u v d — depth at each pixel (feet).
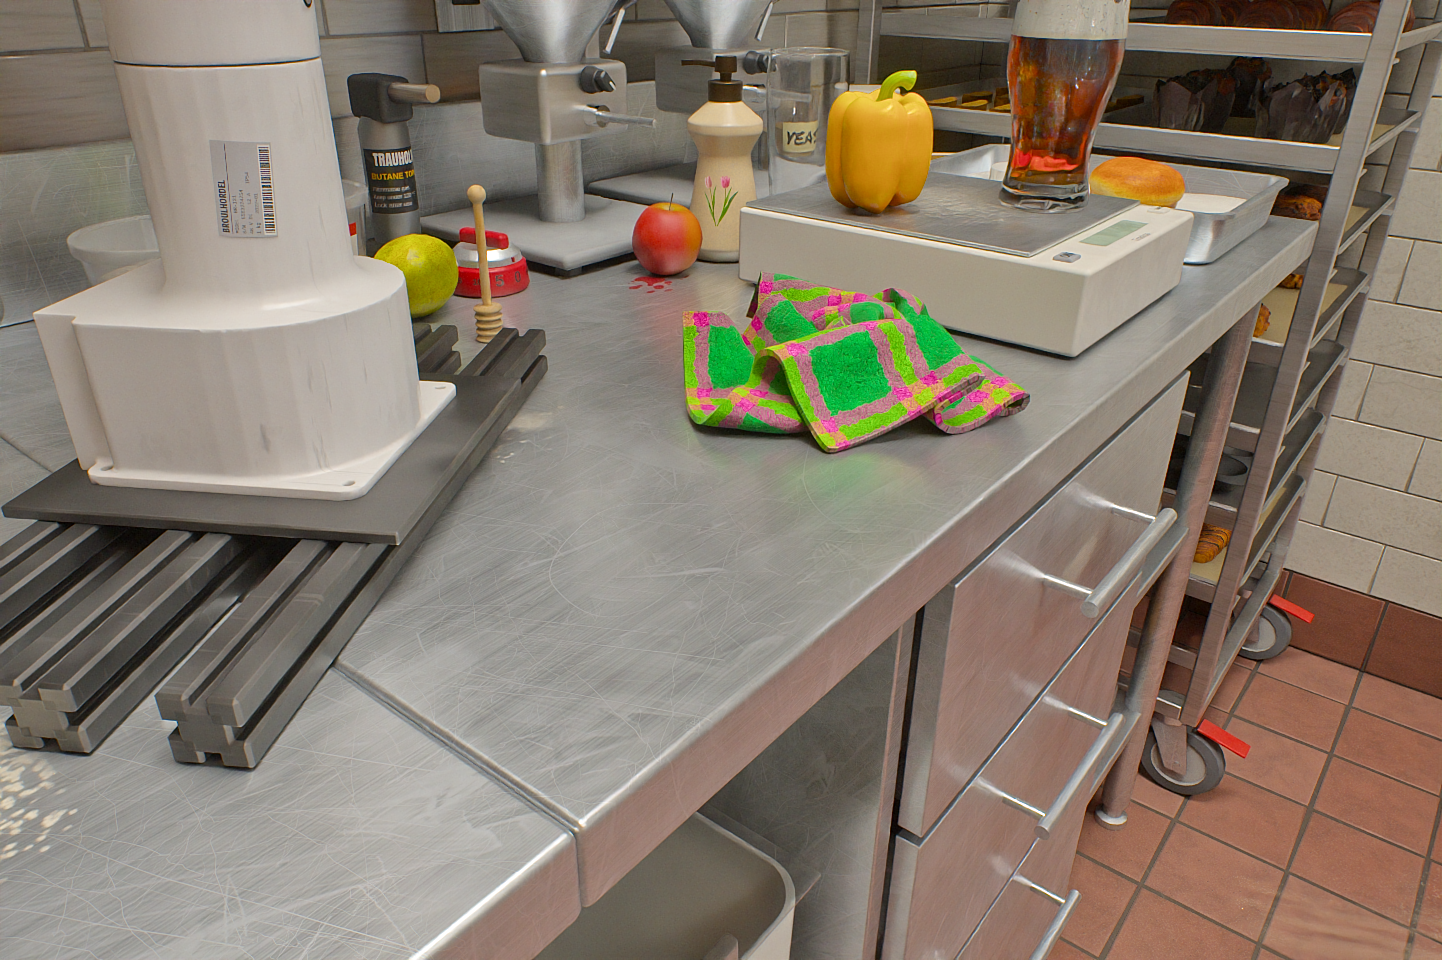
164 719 1.114
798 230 2.673
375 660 1.322
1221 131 4.540
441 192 3.334
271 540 1.513
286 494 1.458
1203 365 5.202
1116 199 2.851
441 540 1.595
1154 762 5.197
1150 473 2.716
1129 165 3.361
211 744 1.124
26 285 2.478
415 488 1.490
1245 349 3.830
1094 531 2.425
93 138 2.579
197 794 1.108
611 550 1.574
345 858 1.032
